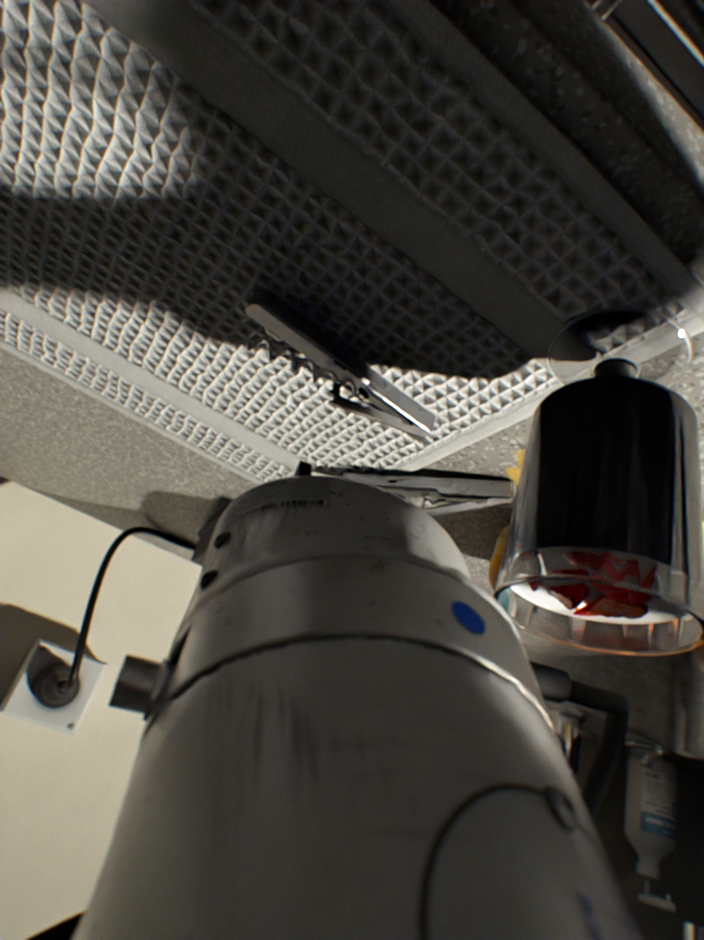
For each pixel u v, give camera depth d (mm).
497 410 311
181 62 200
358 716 76
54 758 619
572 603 207
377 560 106
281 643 91
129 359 368
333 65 187
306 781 68
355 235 240
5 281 334
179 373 366
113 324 341
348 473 408
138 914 64
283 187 231
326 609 95
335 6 173
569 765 797
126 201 259
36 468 595
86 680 609
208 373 357
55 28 202
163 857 68
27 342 384
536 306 246
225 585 112
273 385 348
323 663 85
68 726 589
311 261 259
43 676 576
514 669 99
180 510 583
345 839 62
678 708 892
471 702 84
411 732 75
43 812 601
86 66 210
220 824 67
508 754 79
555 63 172
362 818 64
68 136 238
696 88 342
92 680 612
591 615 215
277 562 109
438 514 372
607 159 191
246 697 83
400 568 106
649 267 216
